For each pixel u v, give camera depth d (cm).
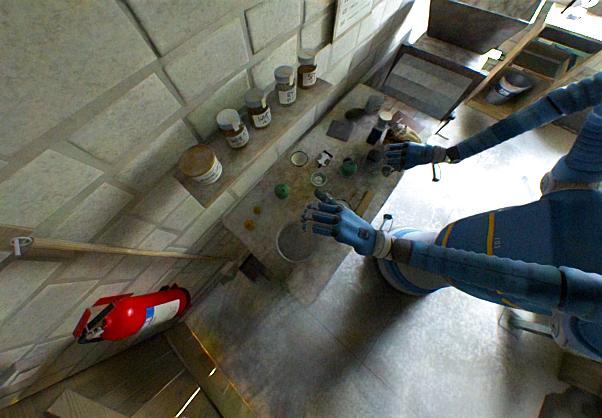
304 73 53.8
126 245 54.4
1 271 32.8
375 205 88.0
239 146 50.1
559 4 141.4
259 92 46.1
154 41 30.8
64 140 29.6
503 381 117.6
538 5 83.2
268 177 98.7
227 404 111.9
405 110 109.3
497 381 118.0
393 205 174.1
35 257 36.4
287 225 87.5
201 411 98.2
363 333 137.2
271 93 60.7
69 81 25.9
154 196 51.9
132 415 74.8
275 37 49.8
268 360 135.5
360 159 98.4
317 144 104.5
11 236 30.0
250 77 52.6
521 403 112.0
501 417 110.6
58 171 31.3
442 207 169.2
